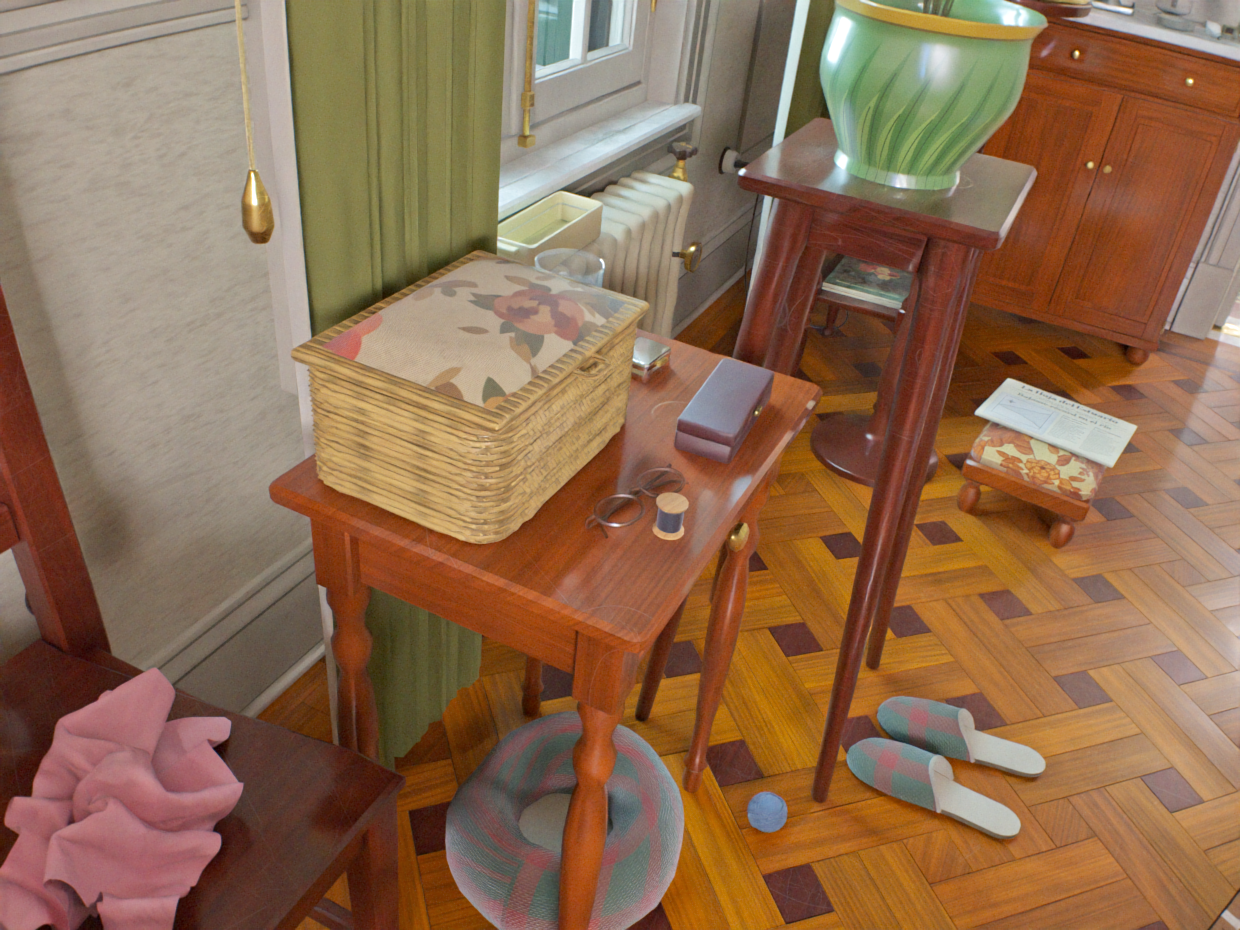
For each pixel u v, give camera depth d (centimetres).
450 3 98.3
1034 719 173.7
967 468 216.2
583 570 84.8
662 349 114.8
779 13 278.5
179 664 138.0
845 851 147.7
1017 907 142.9
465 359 82.3
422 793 148.1
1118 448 211.8
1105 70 260.8
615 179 212.3
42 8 88.8
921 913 140.7
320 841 89.3
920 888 144.0
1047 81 267.6
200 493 133.2
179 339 121.0
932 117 107.4
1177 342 312.6
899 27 103.9
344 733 109.2
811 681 175.2
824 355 279.9
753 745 162.1
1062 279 290.1
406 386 80.8
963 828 153.4
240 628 147.1
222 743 96.7
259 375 135.9
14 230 96.3
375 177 97.7
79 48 94.5
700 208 273.0
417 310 87.9
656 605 82.2
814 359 277.3
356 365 82.6
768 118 301.0
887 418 231.6
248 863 86.7
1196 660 190.7
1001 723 172.1
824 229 120.8
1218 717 178.5
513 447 81.8
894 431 125.4
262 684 157.2
